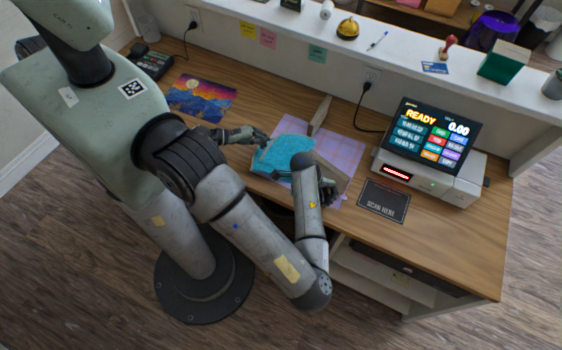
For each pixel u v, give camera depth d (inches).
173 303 60.66
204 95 51.59
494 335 61.27
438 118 38.73
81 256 66.57
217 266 60.96
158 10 55.71
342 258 54.33
